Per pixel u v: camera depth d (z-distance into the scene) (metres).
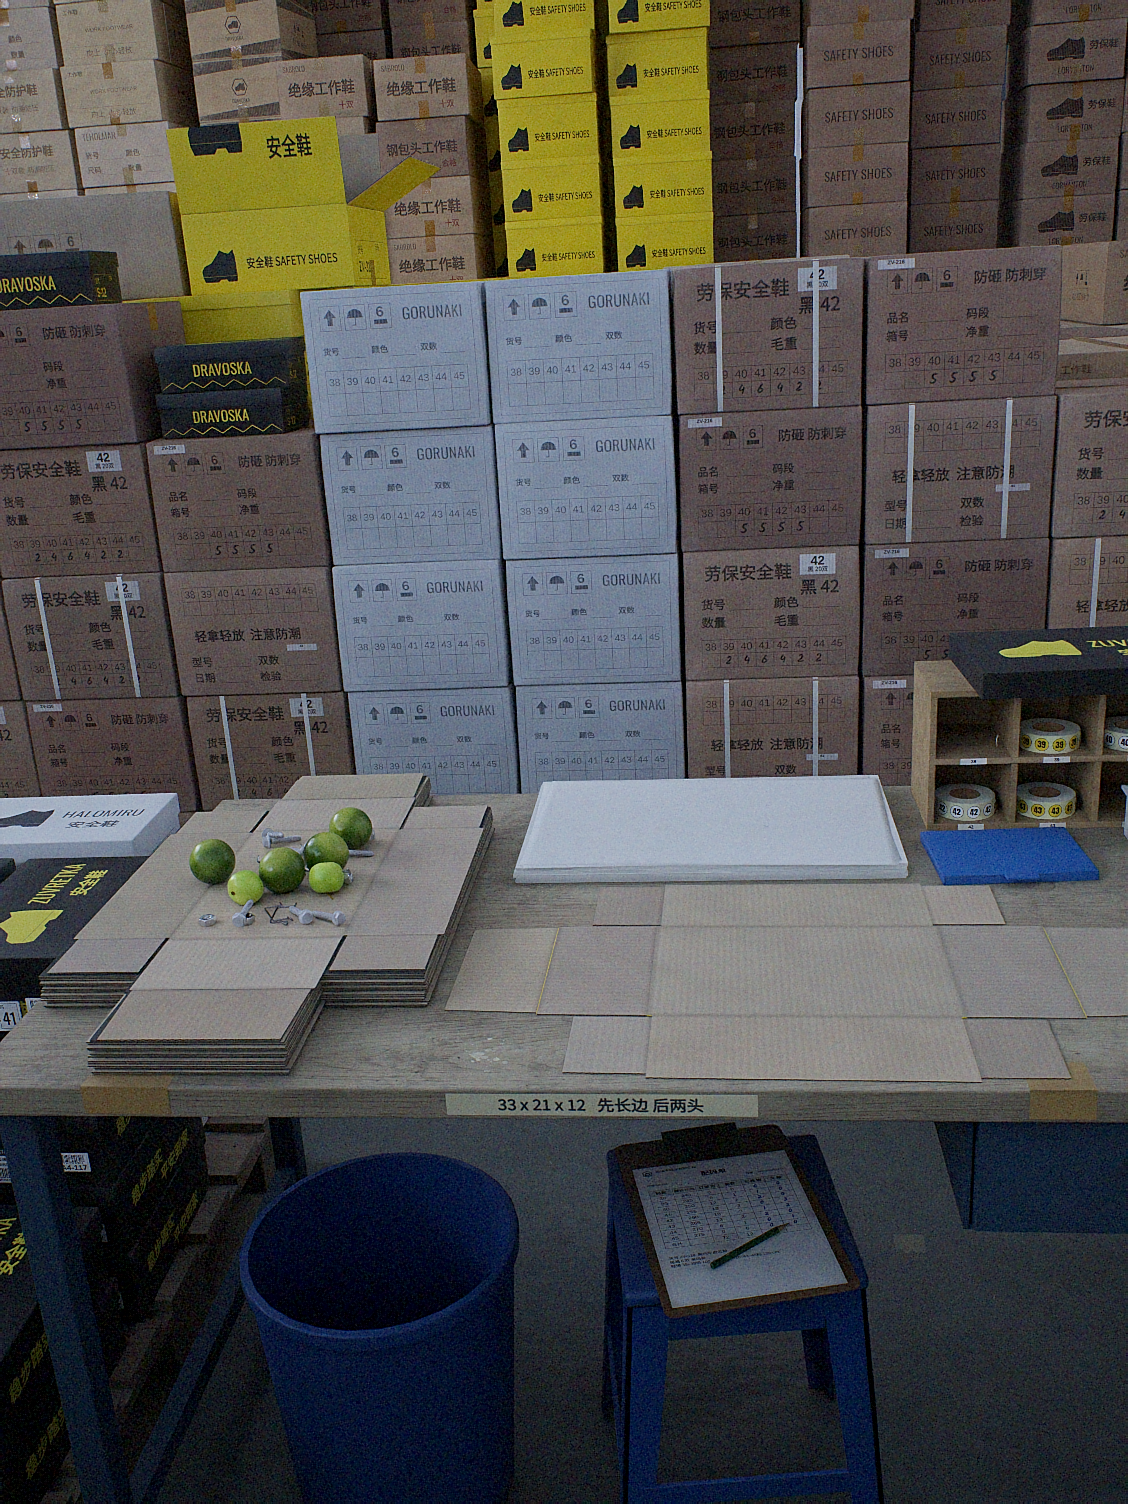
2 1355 1.581
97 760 3.438
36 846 2.142
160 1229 2.034
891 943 1.532
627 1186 1.700
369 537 3.190
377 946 1.512
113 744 3.418
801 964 1.498
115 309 3.055
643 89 6.212
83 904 1.907
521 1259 2.251
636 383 3.017
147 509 3.221
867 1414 1.579
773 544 3.099
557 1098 1.300
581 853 1.774
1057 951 1.492
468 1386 1.649
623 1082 1.301
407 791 1.979
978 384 2.948
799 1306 1.540
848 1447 1.590
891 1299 2.114
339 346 3.033
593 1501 1.795
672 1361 2.020
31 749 3.458
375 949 1.505
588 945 1.571
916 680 1.897
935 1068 1.290
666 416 3.029
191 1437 1.937
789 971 1.485
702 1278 1.534
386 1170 1.881
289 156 3.384
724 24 6.610
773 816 1.856
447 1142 2.573
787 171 6.770
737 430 3.023
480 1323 1.636
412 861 1.734
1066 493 2.990
